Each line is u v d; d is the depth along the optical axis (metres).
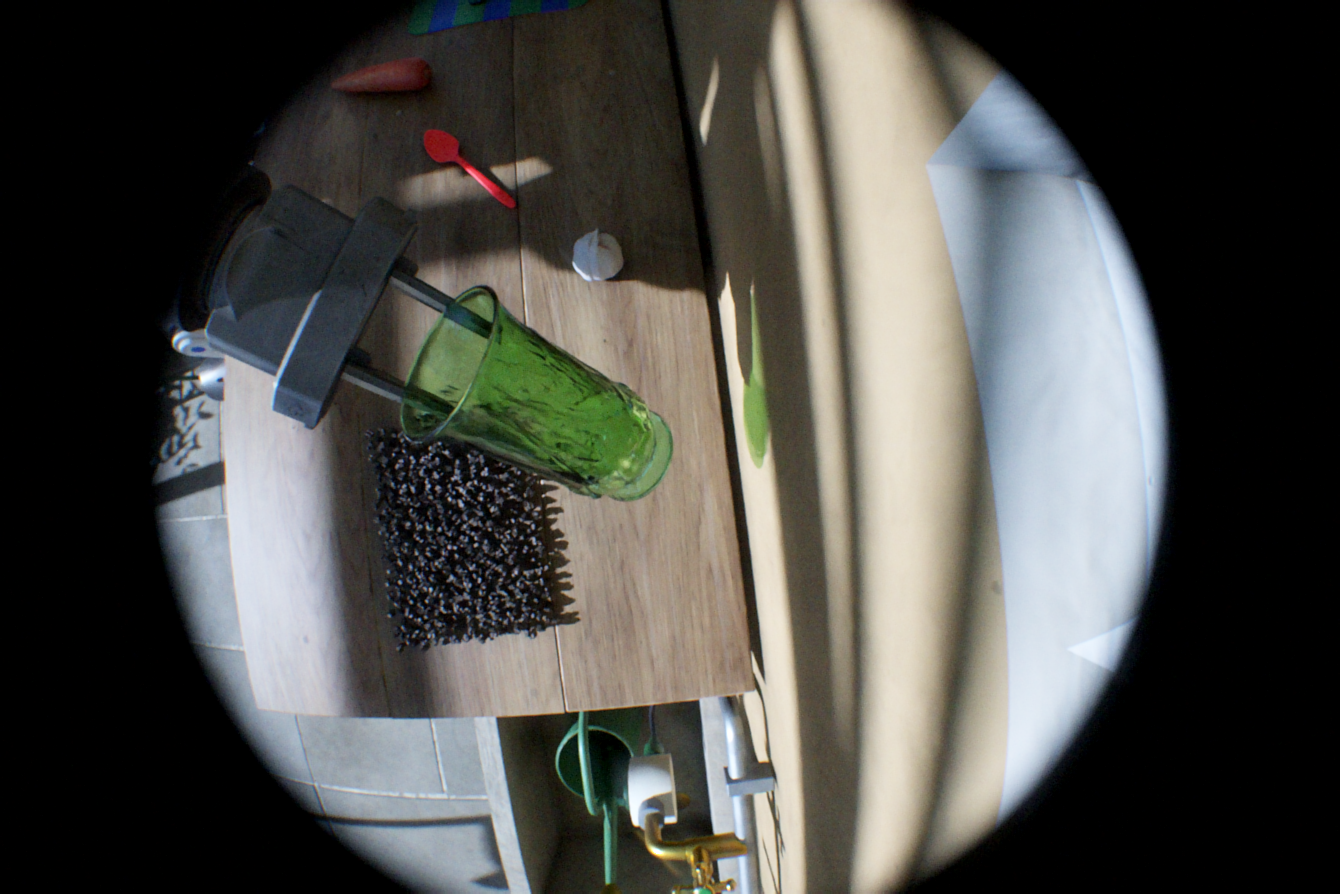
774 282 0.263
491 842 1.220
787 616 0.325
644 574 0.445
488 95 0.489
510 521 0.439
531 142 0.482
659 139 0.481
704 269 0.545
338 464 0.457
